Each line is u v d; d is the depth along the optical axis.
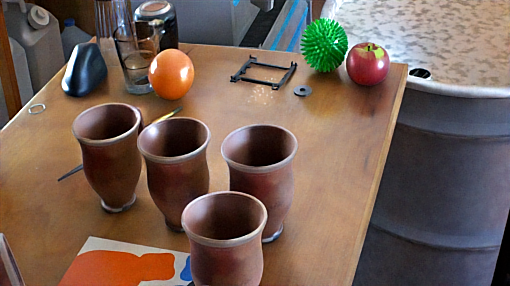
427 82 1.342
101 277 0.919
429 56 1.482
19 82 2.675
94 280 0.915
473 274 1.511
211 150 1.133
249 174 0.881
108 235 0.986
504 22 1.590
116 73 1.362
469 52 1.485
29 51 3.016
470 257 1.491
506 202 1.428
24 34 2.984
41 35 2.777
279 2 2.042
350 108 1.201
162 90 1.228
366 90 1.244
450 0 1.701
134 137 0.979
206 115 1.217
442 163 1.408
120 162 0.972
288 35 2.130
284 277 0.898
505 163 1.385
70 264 0.943
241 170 0.881
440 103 1.353
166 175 0.921
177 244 0.962
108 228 0.998
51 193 1.072
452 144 1.381
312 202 1.012
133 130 0.963
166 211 0.952
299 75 1.303
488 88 1.310
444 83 1.334
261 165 0.966
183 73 1.224
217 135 1.166
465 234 1.464
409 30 1.584
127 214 1.020
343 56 1.275
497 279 1.129
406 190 1.474
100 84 1.332
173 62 1.220
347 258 0.916
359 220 0.973
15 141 1.197
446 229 1.471
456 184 1.419
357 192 1.022
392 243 1.554
